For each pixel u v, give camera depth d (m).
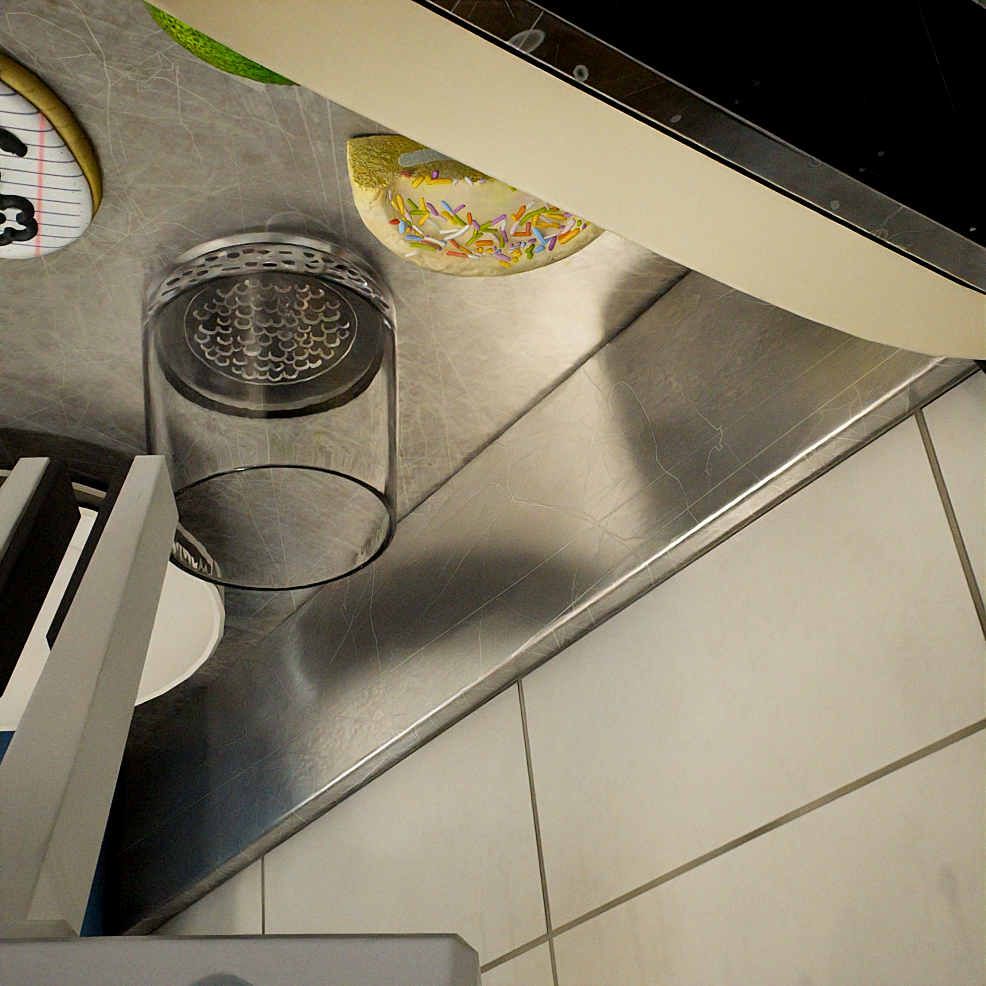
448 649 0.618
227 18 0.210
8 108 0.449
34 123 0.455
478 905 0.578
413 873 0.618
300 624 0.726
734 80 0.238
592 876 0.531
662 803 0.512
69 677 0.154
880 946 0.428
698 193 0.248
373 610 0.674
